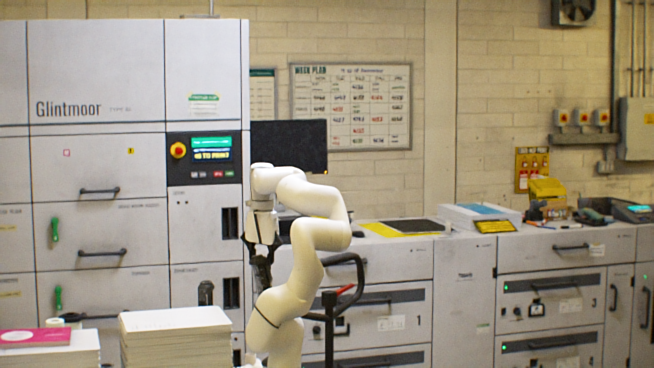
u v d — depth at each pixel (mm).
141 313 2666
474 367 4915
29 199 4123
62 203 4169
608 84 7282
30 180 4116
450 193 6978
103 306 4281
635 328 5199
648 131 7280
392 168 6821
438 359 4844
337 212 2517
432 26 6772
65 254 4201
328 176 6686
